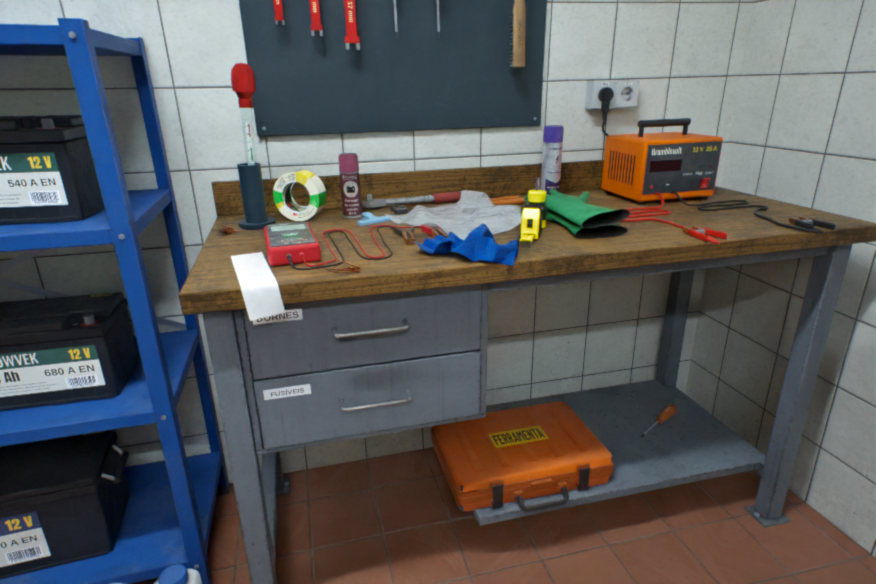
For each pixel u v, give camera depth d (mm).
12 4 1248
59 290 1475
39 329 1162
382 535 1584
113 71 1335
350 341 1095
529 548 1532
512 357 1907
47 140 1042
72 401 1226
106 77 1336
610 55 1621
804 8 1521
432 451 1935
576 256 1107
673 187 1514
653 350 2050
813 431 1629
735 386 1904
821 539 1554
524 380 1953
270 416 1109
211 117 1419
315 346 1081
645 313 1981
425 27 1457
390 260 1096
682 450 1652
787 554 1507
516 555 1511
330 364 1102
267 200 1504
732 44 1704
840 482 1566
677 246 1159
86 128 975
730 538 1558
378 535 1585
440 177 1601
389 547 1544
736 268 1842
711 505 1676
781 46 1598
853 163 1432
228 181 1465
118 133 1382
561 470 1458
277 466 1683
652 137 1534
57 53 1183
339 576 1458
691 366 2111
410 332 1121
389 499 1718
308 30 1393
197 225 1502
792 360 1460
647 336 2020
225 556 1528
